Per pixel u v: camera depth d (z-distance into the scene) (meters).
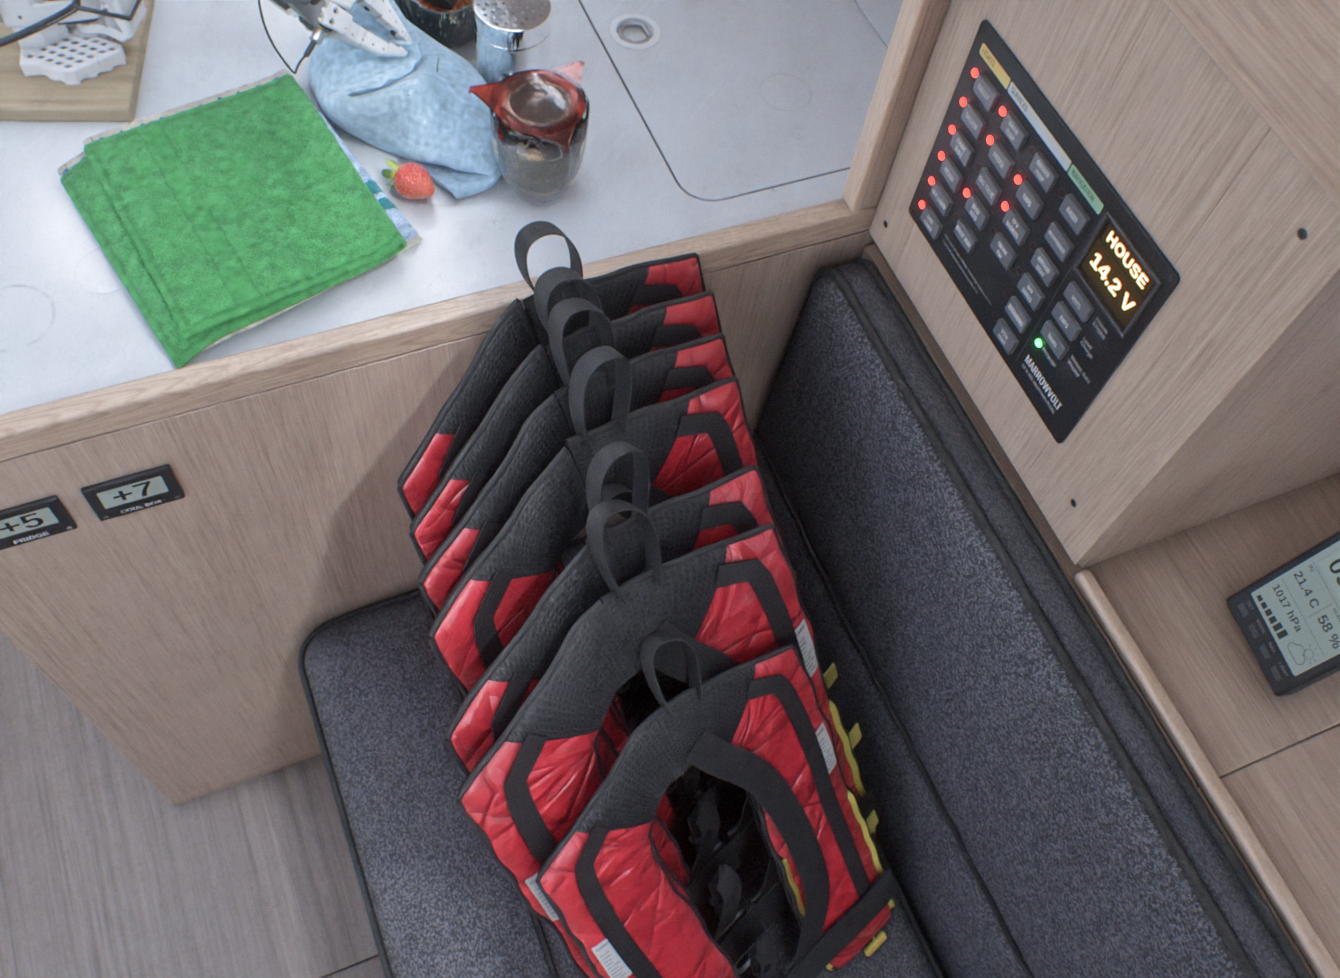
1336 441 0.976
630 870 0.964
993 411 1.025
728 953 1.155
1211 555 1.020
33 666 1.752
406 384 1.054
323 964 1.594
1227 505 1.013
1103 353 0.861
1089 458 0.918
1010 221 0.910
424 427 1.122
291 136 1.069
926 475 1.043
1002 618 0.988
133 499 1.029
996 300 0.967
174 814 1.669
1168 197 0.761
